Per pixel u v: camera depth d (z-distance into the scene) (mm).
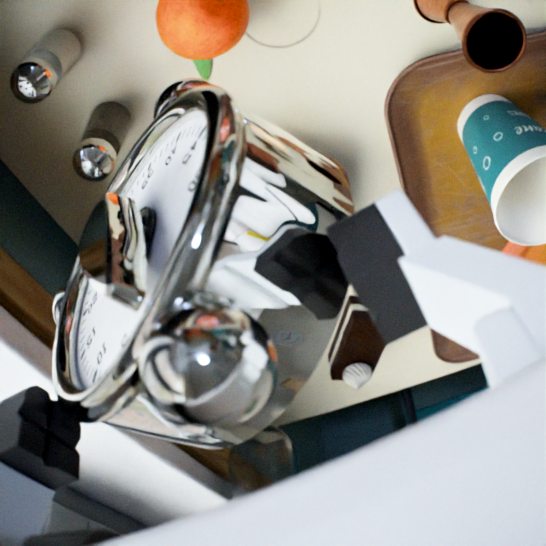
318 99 435
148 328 77
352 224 85
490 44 318
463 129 434
